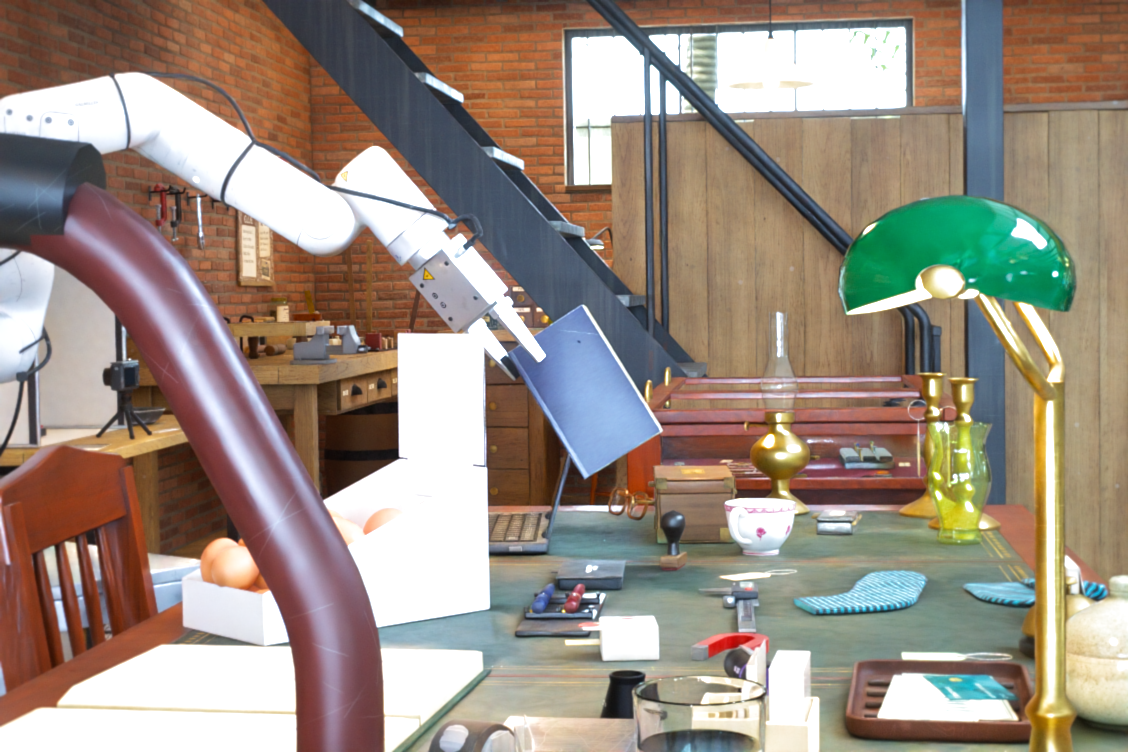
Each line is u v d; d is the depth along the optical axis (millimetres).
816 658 1641
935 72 8399
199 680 1492
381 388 7246
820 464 3449
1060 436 1109
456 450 1941
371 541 1816
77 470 1985
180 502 6794
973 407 5076
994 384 5066
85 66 5914
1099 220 5744
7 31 5320
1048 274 1027
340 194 2212
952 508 2497
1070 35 8326
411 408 1999
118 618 2057
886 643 1704
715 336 5898
